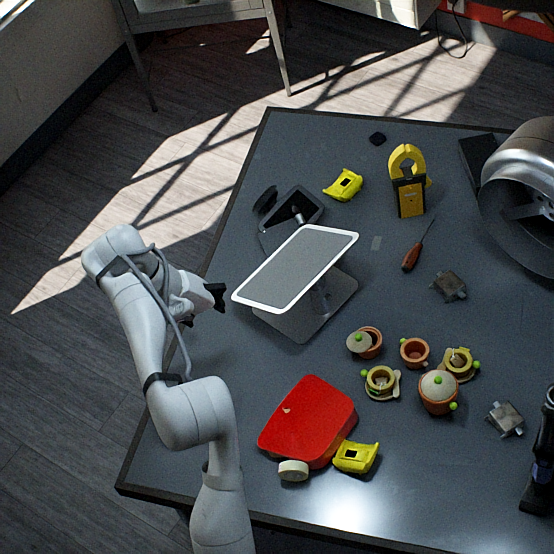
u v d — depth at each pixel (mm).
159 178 3434
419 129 2192
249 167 2210
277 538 2287
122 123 3644
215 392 1315
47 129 3591
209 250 2083
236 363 1900
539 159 1636
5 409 2954
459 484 1668
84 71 3645
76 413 2902
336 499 1692
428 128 2189
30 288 3231
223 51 3796
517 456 1680
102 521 2671
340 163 2169
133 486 1775
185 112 3618
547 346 1801
